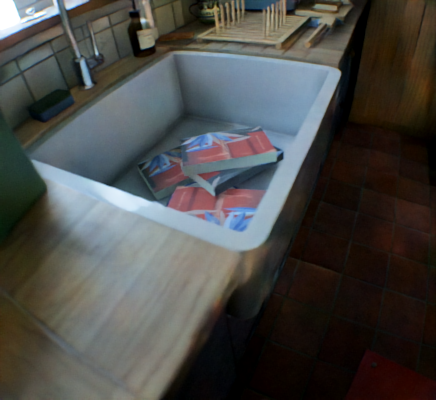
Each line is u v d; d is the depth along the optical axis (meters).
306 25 0.916
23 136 0.555
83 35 0.666
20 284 0.309
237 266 0.313
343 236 1.392
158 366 0.242
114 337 0.263
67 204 0.396
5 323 0.275
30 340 0.261
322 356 1.024
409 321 1.062
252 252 0.339
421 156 1.749
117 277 0.309
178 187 0.671
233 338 0.651
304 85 0.712
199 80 0.850
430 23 1.306
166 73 0.825
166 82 0.839
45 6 0.732
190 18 1.029
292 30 0.803
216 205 0.612
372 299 1.154
